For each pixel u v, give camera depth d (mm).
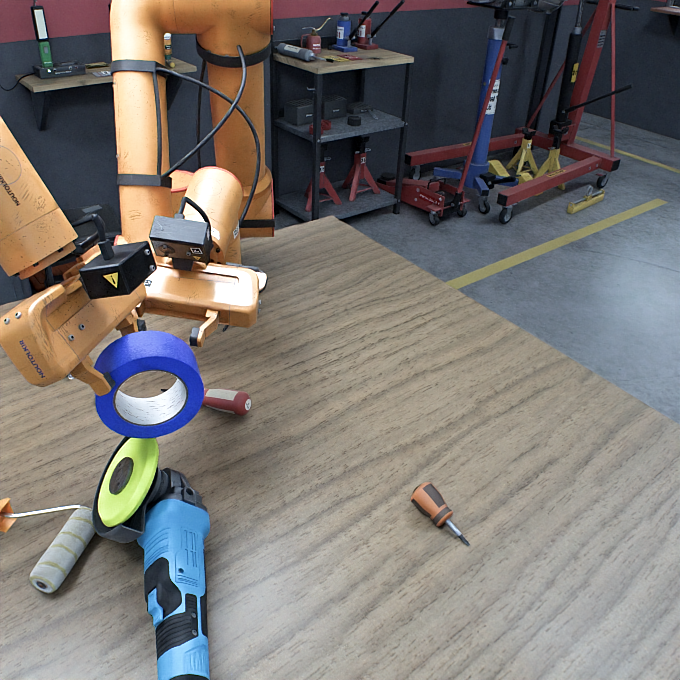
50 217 602
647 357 2683
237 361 1094
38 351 566
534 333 2802
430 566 768
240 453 913
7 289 2605
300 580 745
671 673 662
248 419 974
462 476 893
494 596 736
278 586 737
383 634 692
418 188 3750
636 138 5427
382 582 747
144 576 686
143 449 739
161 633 630
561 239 3626
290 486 866
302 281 1332
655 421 1005
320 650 674
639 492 878
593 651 682
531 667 666
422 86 4045
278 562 765
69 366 591
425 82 4044
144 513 732
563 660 673
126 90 891
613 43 4055
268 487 863
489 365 1114
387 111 3963
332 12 3378
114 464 781
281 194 3761
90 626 684
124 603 709
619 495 873
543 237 3638
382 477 886
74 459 889
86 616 693
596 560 782
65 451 901
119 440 924
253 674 649
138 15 871
